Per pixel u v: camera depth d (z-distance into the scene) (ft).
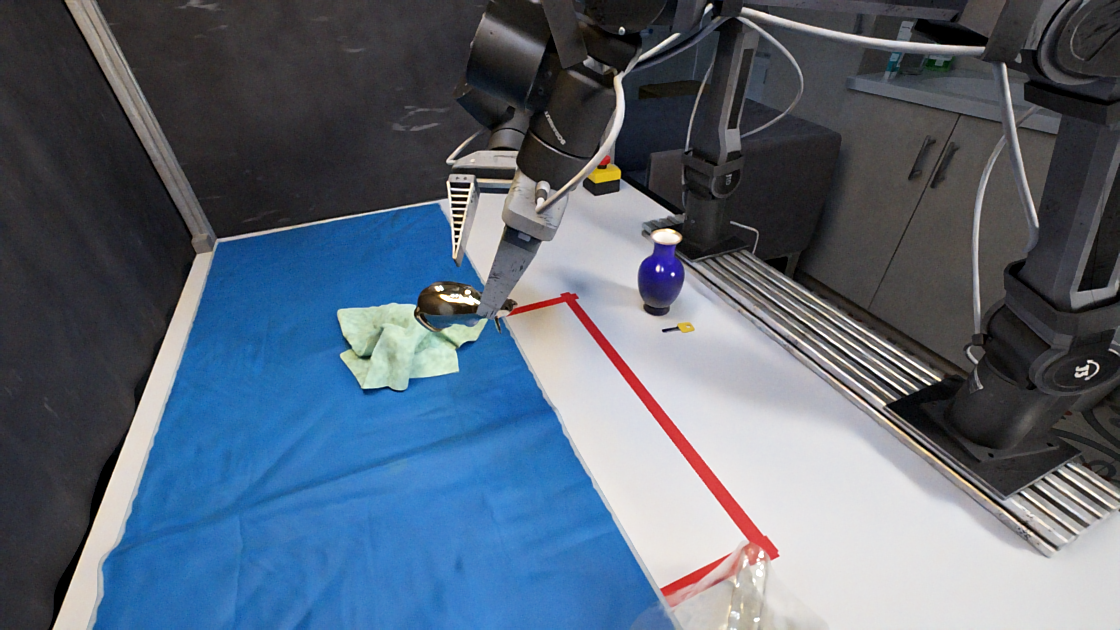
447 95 3.302
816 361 2.052
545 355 2.184
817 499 1.580
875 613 1.302
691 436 1.798
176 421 1.898
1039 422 1.541
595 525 1.517
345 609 1.331
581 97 1.091
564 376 2.070
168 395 2.015
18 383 1.464
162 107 2.716
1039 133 4.020
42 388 1.543
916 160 4.835
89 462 1.671
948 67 5.448
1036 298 1.303
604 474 1.671
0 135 1.656
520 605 1.331
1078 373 1.317
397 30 2.974
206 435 1.838
